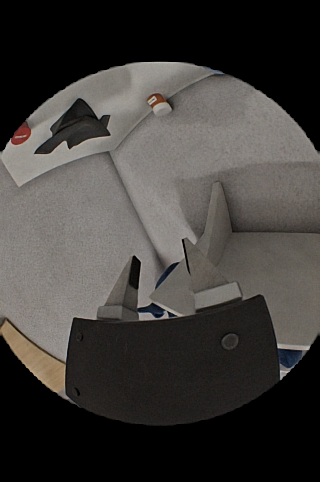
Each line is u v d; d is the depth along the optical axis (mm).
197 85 114
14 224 219
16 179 152
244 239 272
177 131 246
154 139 300
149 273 643
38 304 275
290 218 183
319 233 124
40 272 298
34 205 273
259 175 193
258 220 253
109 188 478
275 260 170
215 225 234
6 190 168
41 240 304
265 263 180
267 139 127
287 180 148
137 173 433
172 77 91
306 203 132
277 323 87
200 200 342
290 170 129
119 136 325
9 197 186
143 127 287
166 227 508
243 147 179
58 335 306
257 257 204
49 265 325
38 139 110
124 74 61
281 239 199
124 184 520
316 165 65
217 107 143
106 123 195
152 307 240
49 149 152
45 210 307
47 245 321
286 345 55
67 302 363
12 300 191
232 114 137
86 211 421
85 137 219
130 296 96
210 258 220
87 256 431
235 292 54
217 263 247
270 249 199
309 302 69
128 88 108
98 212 455
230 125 161
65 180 345
